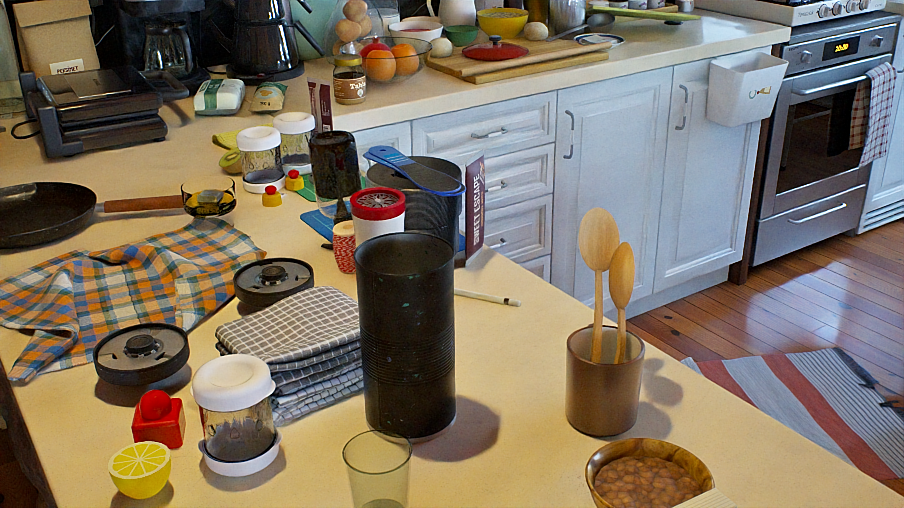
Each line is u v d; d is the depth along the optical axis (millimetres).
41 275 1302
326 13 2474
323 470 909
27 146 1841
